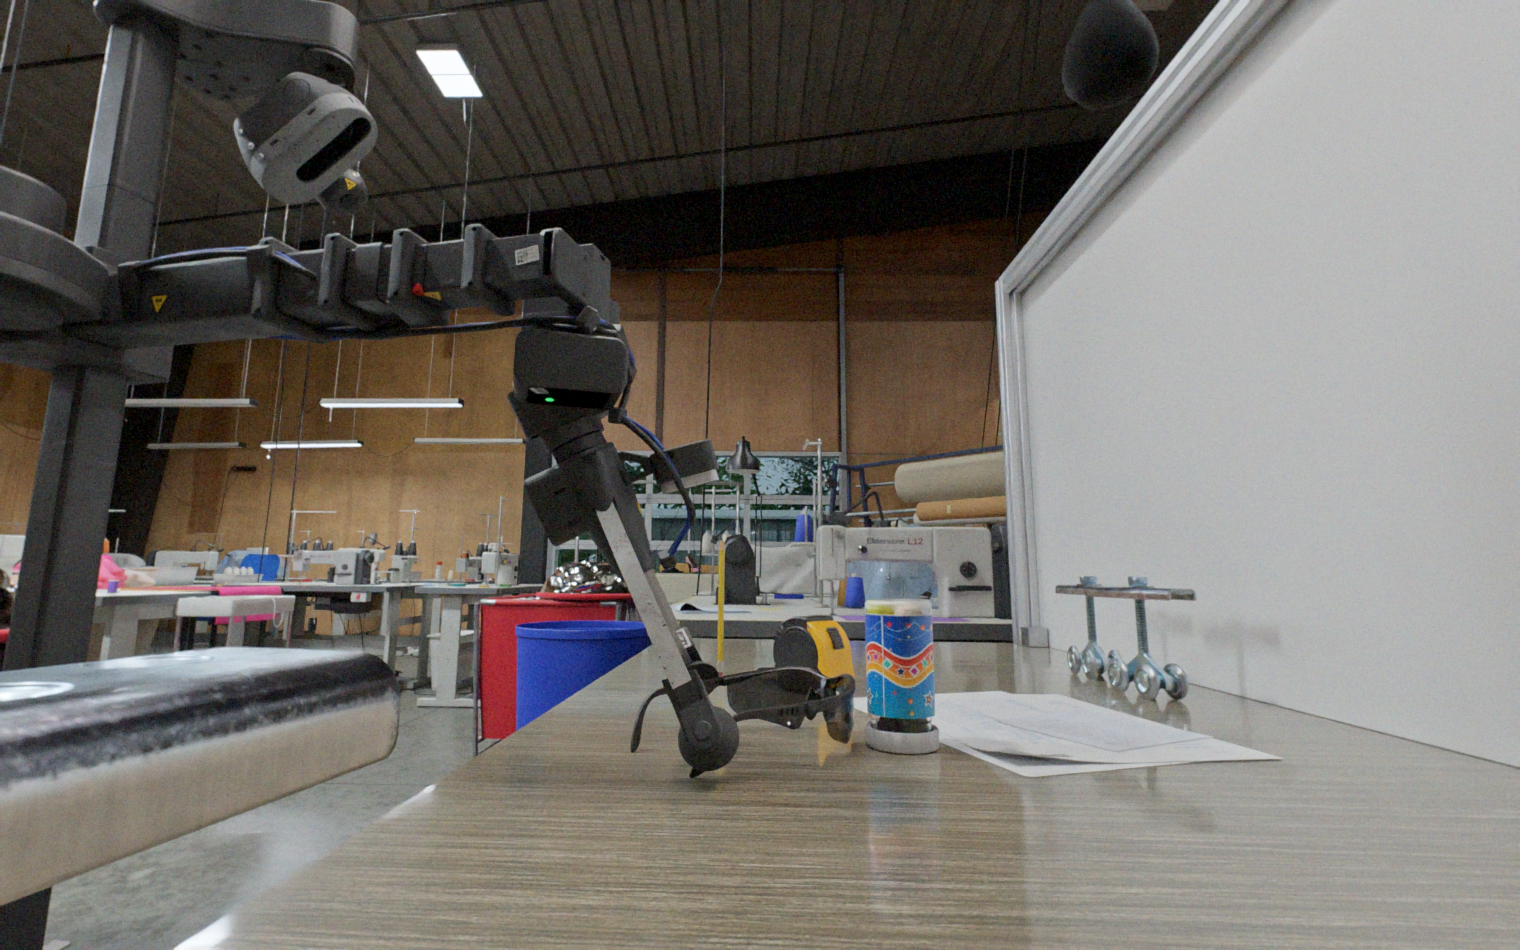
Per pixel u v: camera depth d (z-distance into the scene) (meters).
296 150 0.640
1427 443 0.564
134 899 1.843
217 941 0.247
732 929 0.259
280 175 0.648
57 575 0.553
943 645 1.324
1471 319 0.530
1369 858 0.332
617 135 8.079
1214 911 0.277
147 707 0.061
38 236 0.451
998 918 0.270
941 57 7.466
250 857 2.118
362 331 0.511
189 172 7.859
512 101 7.321
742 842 0.343
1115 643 1.063
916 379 9.400
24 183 0.510
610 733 0.572
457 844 0.337
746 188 9.501
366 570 4.919
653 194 9.389
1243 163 0.783
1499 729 0.508
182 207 8.476
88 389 0.578
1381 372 0.607
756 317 9.593
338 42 0.672
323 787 2.805
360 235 9.468
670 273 9.728
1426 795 0.430
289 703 0.074
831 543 1.852
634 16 6.433
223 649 0.093
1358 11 0.632
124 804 0.057
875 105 8.121
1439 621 0.554
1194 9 7.285
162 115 0.642
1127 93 3.051
